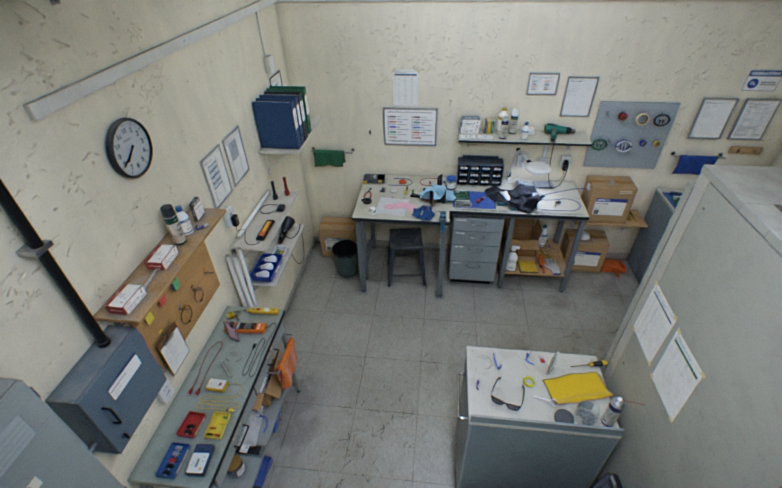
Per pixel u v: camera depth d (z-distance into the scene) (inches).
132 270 72.18
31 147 53.16
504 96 135.28
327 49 132.55
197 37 86.12
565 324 142.71
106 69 63.58
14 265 51.81
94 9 61.55
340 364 131.64
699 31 118.34
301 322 145.62
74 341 61.16
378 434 113.62
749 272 49.95
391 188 148.50
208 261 95.20
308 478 105.03
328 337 140.19
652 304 71.46
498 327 142.22
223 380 87.78
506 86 133.32
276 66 129.46
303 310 150.05
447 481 103.86
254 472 95.14
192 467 73.53
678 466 61.80
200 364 92.36
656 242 146.51
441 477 104.63
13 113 50.70
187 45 83.18
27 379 54.28
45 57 54.39
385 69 134.30
